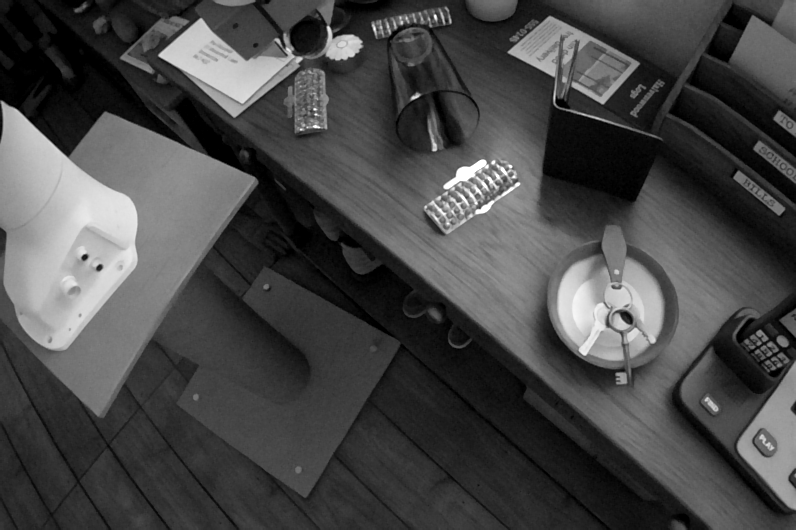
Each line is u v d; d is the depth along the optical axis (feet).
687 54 1.817
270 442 4.266
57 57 5.638
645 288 1.619
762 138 1.432
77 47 6.283
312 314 4.543
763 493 1.383
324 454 4.197
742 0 1.422
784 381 1.429
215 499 4.220
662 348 1.496
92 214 1.735
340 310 4.528
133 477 4.337
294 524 4.107
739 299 1.611
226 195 1.998
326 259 4.125
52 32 6.479
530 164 1.822
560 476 3.502
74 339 1.895
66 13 4.298
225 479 4.261
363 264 3.754
